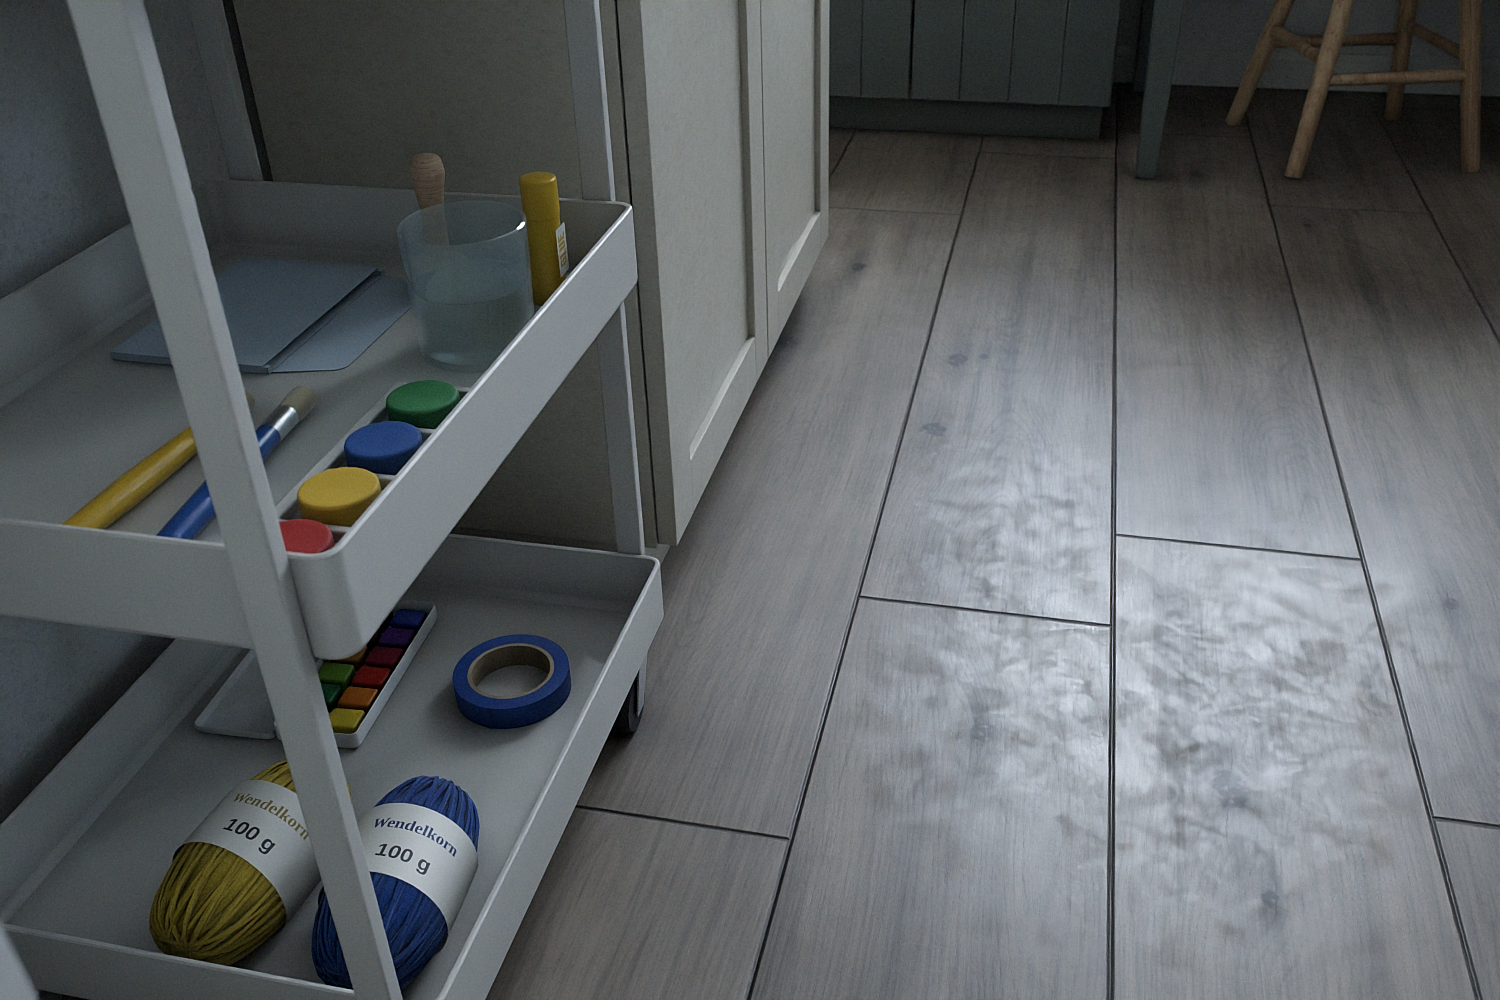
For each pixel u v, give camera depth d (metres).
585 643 1.098
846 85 2.487
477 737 1.005
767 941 0.963
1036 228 2.116
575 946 0.963
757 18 1.359
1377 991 0.915
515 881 0.839
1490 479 1.461
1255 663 1.209
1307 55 2.266
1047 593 1.306
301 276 0.966
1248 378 1.673
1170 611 1.277
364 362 0.859
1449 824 1.041
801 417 1.616
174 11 1.025
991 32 2.379
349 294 0.949
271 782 0.857
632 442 1.052
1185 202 2.197
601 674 0.979
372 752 0.994
